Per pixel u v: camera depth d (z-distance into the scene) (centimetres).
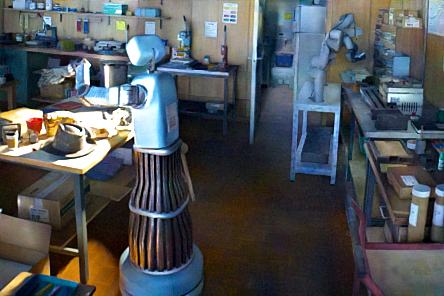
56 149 199.7
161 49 196.8
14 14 563.9
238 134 479.6
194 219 273.8
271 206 302.3
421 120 272.7
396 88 280.4
